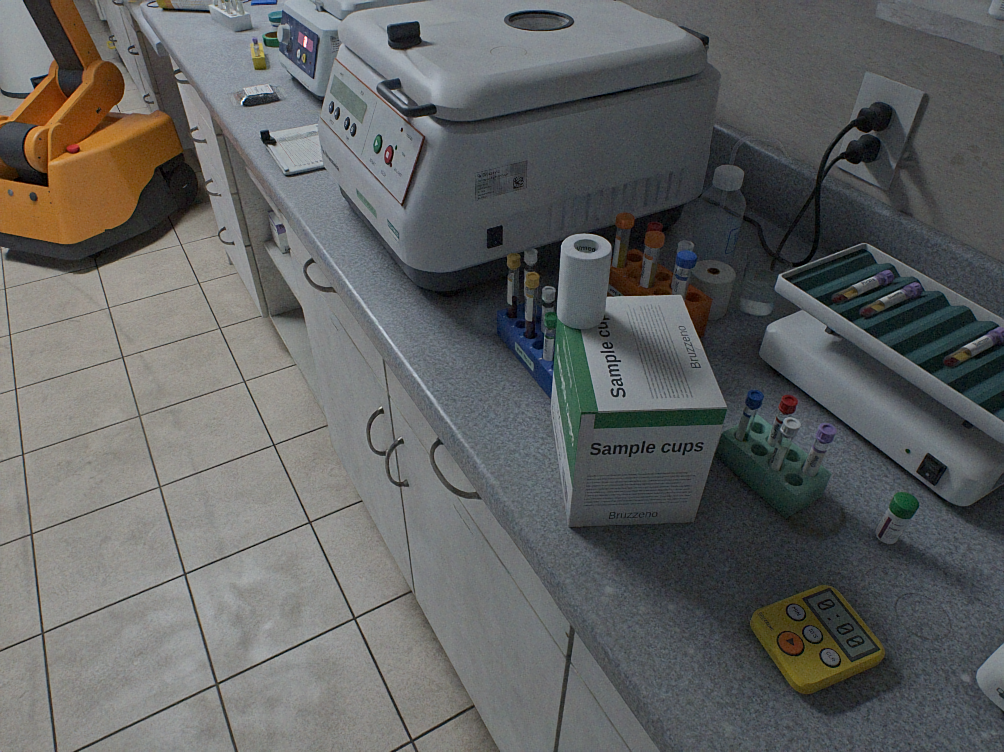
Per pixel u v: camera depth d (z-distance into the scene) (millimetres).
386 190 891
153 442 1984
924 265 910
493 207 865
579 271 619
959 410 644
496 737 1260
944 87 839
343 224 1097
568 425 653
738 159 1121
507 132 816
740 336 897
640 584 633
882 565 649
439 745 1392
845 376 755
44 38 2511
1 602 1614
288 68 1499
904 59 869
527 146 840
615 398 592
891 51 880
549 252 973
